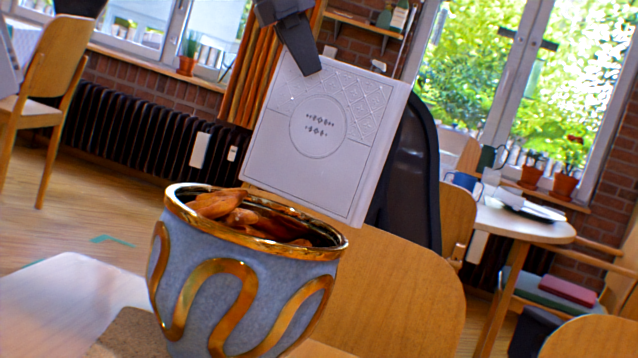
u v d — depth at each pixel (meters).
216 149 4.867
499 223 2.838
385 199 1.935
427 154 2.031
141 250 3.897
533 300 3.105
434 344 1.254
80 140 5.077
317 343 1.196
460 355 3.823
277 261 0.909
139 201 4.713
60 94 3.831
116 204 4.514
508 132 4.881
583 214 4.765
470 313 4.543
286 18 0.887
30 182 4.425
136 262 3.716
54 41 3.565
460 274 4.682
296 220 1.086
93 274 1.193
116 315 1.067
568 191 4.733
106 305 1.100
